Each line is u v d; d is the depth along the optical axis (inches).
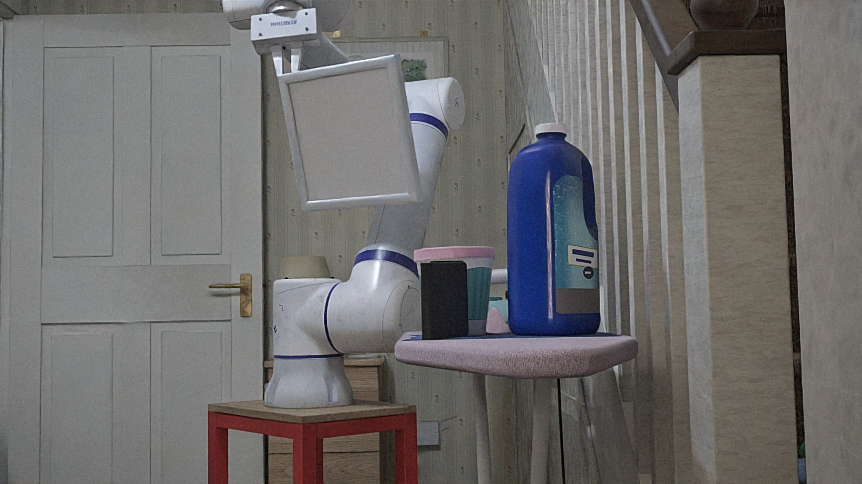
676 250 52.92
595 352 39.23
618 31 67.31
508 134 142.42
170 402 138.15
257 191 140.32
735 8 43.07
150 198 140.11
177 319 138.85
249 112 141.13
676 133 53.38
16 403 137.69
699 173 42.52
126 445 137.48
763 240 41.86
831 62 5.88
